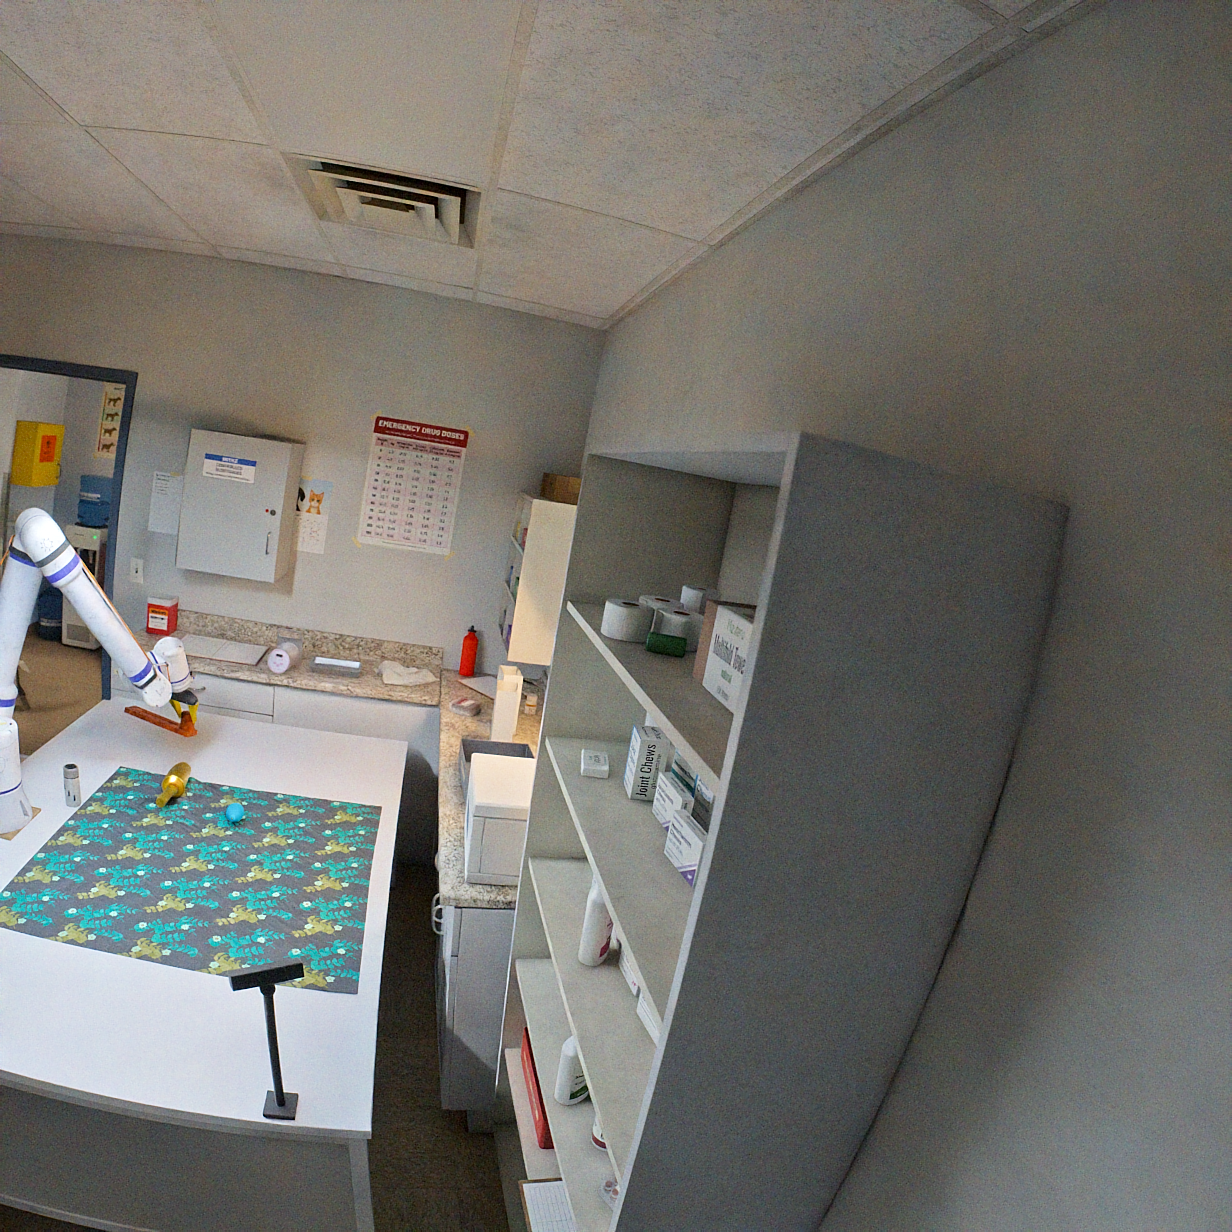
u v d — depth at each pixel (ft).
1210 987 1.360
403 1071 5.745
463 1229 4.085
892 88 3.141
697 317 6.474
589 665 4.728
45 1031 2.689
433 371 9.968
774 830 1.962
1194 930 1.464
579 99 3.842
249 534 8.552
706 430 5.772
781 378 4.558
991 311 2.693
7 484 11.703
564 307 9.551
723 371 5.602
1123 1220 1.278
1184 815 1.597
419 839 9.442
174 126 4.313
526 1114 4.258
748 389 5.059
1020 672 2.206
